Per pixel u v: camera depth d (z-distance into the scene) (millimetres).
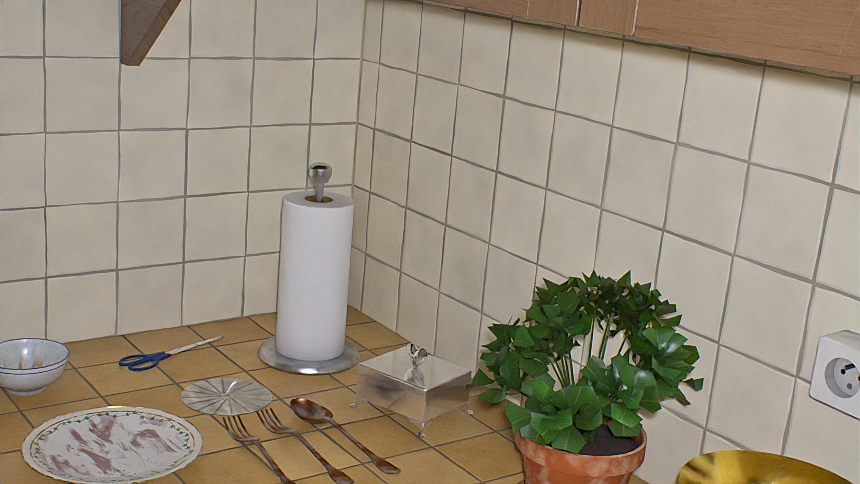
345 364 1602
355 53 1767
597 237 1381
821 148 1115
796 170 1140
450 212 1622
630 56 1310
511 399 1546
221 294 1743
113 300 1640
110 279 1629
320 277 1563
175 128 1625
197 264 1704
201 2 1597
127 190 1608
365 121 1784
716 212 1228
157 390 1486
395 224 1740
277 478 1283
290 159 1750
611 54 1335
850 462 1120
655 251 1306
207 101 1643
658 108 1283
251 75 1673
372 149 1774
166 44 1583
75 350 1593
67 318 1607
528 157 1473
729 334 1228
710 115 1223
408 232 1713
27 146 1509
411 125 1682
